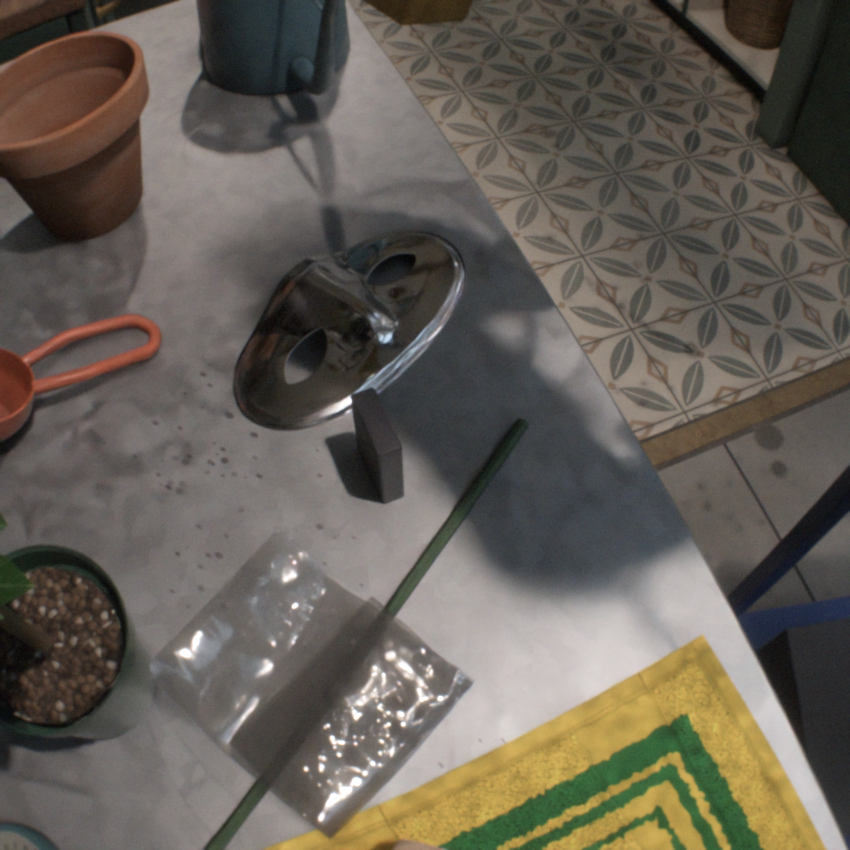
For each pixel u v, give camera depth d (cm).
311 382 47.1
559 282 162.4
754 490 140.1
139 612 41.1
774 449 144.2
